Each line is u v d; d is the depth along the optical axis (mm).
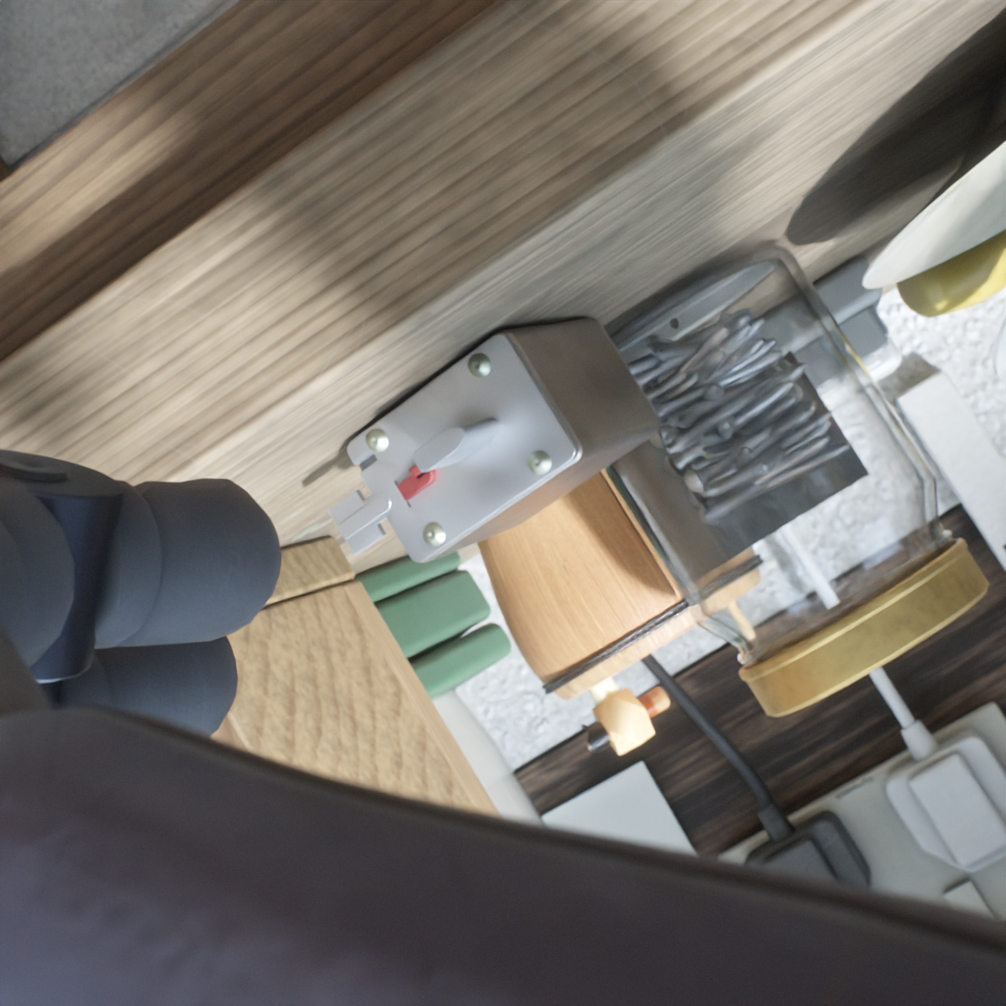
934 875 745
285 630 399
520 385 324
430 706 444
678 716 782
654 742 786
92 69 844
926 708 755
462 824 50
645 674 789
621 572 472
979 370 744
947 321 747
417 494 337
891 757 755
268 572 121
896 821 748
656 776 786
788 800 771
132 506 112
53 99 850
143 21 837
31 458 111
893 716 758
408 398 335
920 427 737
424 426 334
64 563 103
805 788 769
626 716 489
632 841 51
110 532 110
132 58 839
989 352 743
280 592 408
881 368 612
